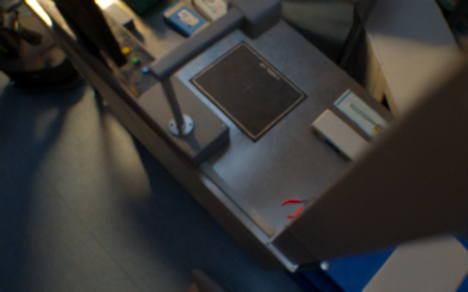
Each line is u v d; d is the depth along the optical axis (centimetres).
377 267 90.7
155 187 175.8
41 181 169.7
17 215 163.4
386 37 127.4
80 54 93.3
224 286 101.0
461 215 18.2
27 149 173.6
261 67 97.9
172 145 86.9
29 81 167.7
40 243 161.1
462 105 13.0
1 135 174.1
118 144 180.1
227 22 61.2
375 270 90.4
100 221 167.6
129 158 178.6
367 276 89.7
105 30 62.6
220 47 98.9
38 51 163.6
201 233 171.8
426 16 124.6
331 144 91.4
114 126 182.7
